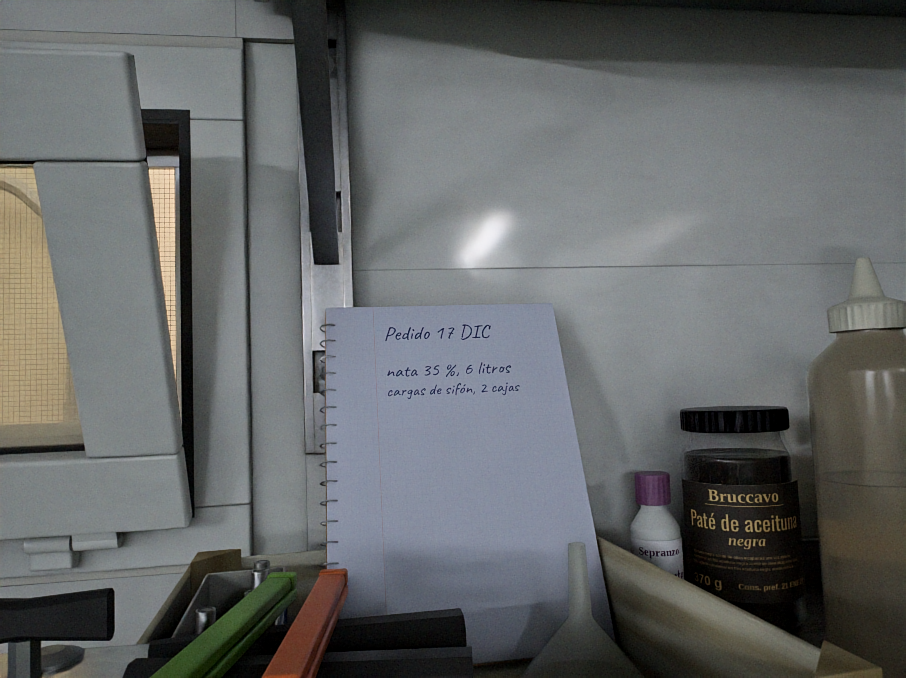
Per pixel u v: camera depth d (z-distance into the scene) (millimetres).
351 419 444
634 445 530
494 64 538
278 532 493
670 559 433
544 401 467
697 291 548
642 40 558
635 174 548
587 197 540
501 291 524
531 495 434
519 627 396
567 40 548
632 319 538
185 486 450
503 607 400
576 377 528
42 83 354
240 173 499
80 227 381
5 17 488
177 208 544
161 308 406
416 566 405
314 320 489
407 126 524
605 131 547
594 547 423
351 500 419
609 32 554
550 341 490
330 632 239
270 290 505
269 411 498
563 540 423
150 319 404
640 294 540
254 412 497
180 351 536
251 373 499
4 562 457
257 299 503
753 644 279
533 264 530
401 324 483
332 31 507
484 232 526
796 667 255
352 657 224
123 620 468
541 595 405
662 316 542
